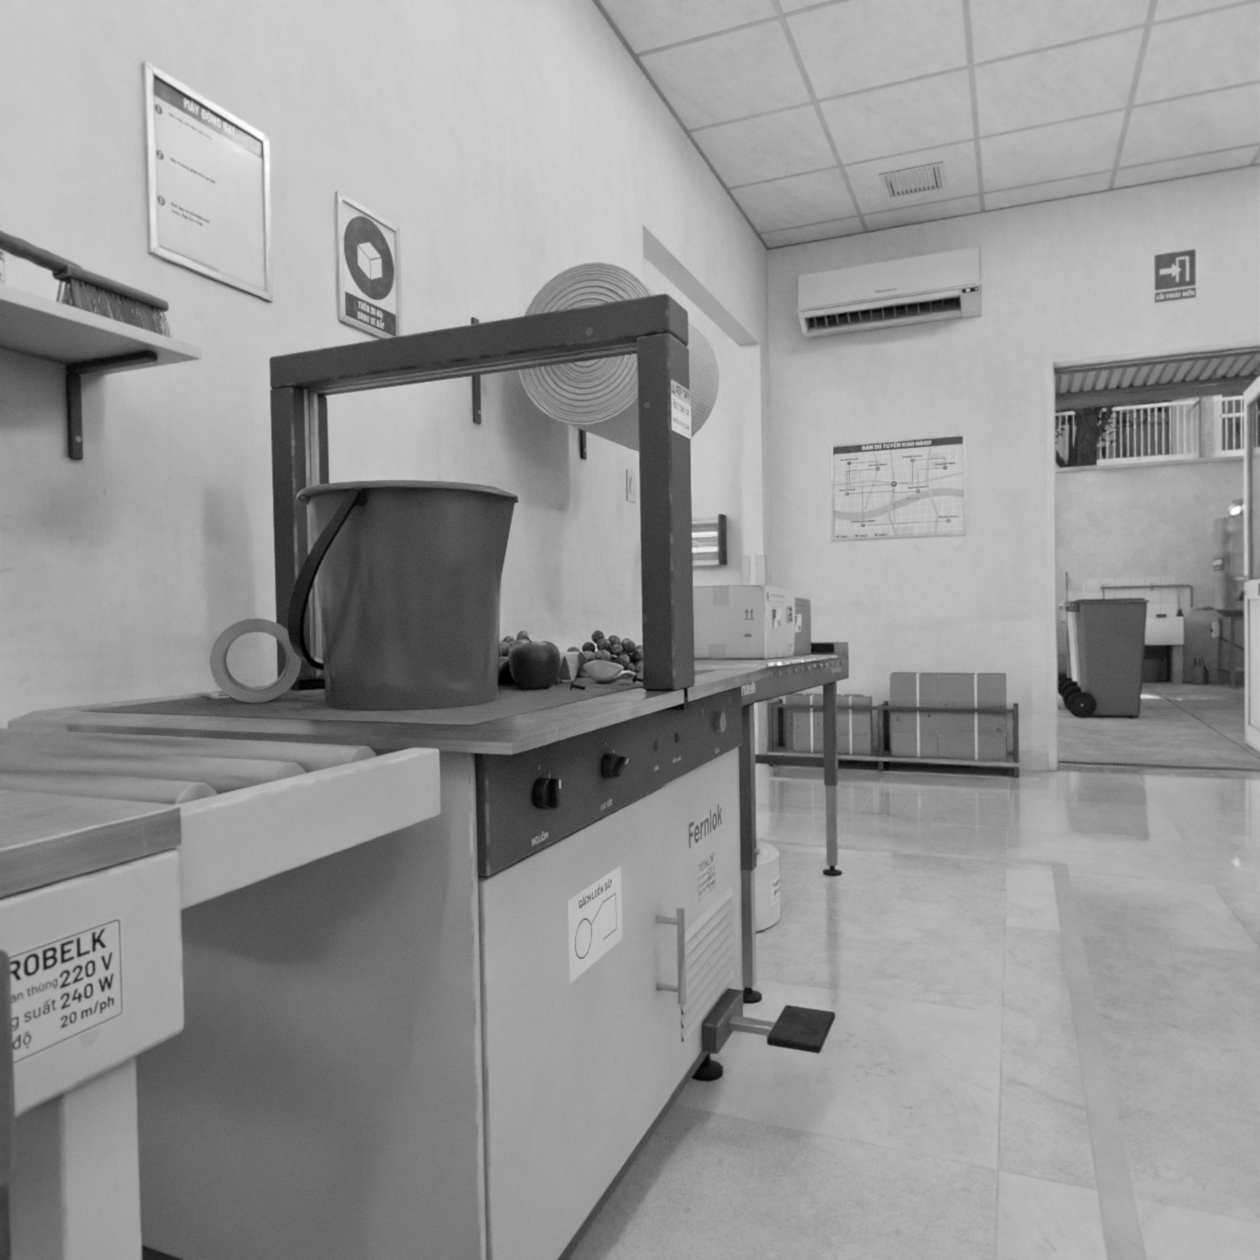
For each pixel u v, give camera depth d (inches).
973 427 197.29
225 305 66.26
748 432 208.32
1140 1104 64.52
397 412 84.69
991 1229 51.91
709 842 63.85
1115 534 412.22
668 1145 60.65
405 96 86.25
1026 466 193.48
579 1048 44.29
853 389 206.79
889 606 205.01
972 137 163.96
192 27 63.81
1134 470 408.67
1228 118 159.07
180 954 22.98
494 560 45.68
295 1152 39.86
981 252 195.77
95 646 56.65
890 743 205.70
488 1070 36.70
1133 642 275.25
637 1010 51.08
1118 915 103.46
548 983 41.43
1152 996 82.10
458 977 36.38
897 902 109.44
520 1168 38.95
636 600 137.85
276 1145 40.26
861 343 205.85
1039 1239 51.02
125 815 21.89
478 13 98.27
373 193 81.78
